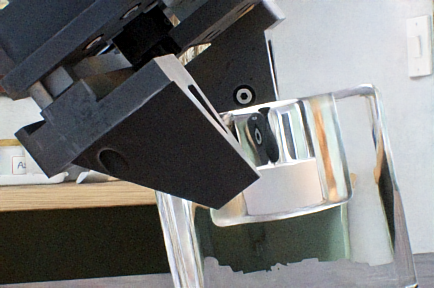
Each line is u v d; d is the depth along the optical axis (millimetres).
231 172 377
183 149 369
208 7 405
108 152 370
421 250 2568
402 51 2611
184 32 407
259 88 462
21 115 2928
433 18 2482
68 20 385
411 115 2589
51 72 385
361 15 2750
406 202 2614
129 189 2371
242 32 461
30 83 378
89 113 357
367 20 2729
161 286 1493
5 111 2912
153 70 353
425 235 2554
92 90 357
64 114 358
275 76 473
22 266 2906
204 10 406
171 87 358
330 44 2873
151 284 1520
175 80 359
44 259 2928
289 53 3049
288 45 3052
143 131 363
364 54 2744
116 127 360
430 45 2515
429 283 1413
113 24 386
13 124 2919
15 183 2564
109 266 2994
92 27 373
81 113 357
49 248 2934
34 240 2920
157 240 3046
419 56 2534
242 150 382
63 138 358
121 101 355
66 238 2952
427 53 2516
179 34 408
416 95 2570
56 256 2941
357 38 2768
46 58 376
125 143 364
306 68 2976
